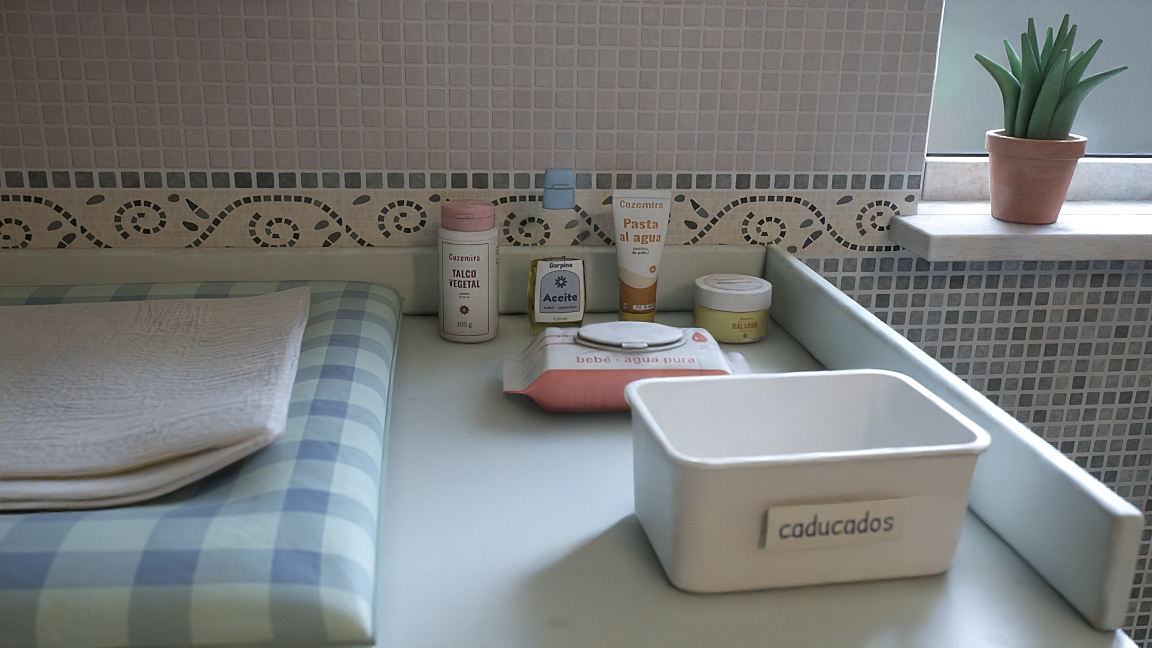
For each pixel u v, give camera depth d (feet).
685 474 1.863
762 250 3.658
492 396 2.879
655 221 3.367
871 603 1.942
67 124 3.289
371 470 2.105
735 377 2.251
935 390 2.447
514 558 2.062
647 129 3.540
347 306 3.016
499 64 3.411
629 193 3.341
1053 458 2.015
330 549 1.764
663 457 1.881
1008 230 3.538
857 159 3.671
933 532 1.989
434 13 3.337
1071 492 1.928
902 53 3.580
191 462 2.048
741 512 1.893
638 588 1.970
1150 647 4.501
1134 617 4.441
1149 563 4.366
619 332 2.838
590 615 1.881
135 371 2.554
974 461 1.959
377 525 1.999
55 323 2.851
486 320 3.289
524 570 2.021
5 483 2.010
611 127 3.522
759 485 1.880
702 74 3.510
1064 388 4.060
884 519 1.934
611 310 3.649
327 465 2.032
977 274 3.865
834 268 3.782
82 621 1.608
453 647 1.779
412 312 3.554
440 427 2.667
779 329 3.529
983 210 3.867
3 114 3.255
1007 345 3.971
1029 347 3.986
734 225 3.683
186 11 3.238
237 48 3.289
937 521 1.982
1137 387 4.103
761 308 3.338
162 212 3.408
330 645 1.644
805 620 1.884
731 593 1.962
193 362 2.655
